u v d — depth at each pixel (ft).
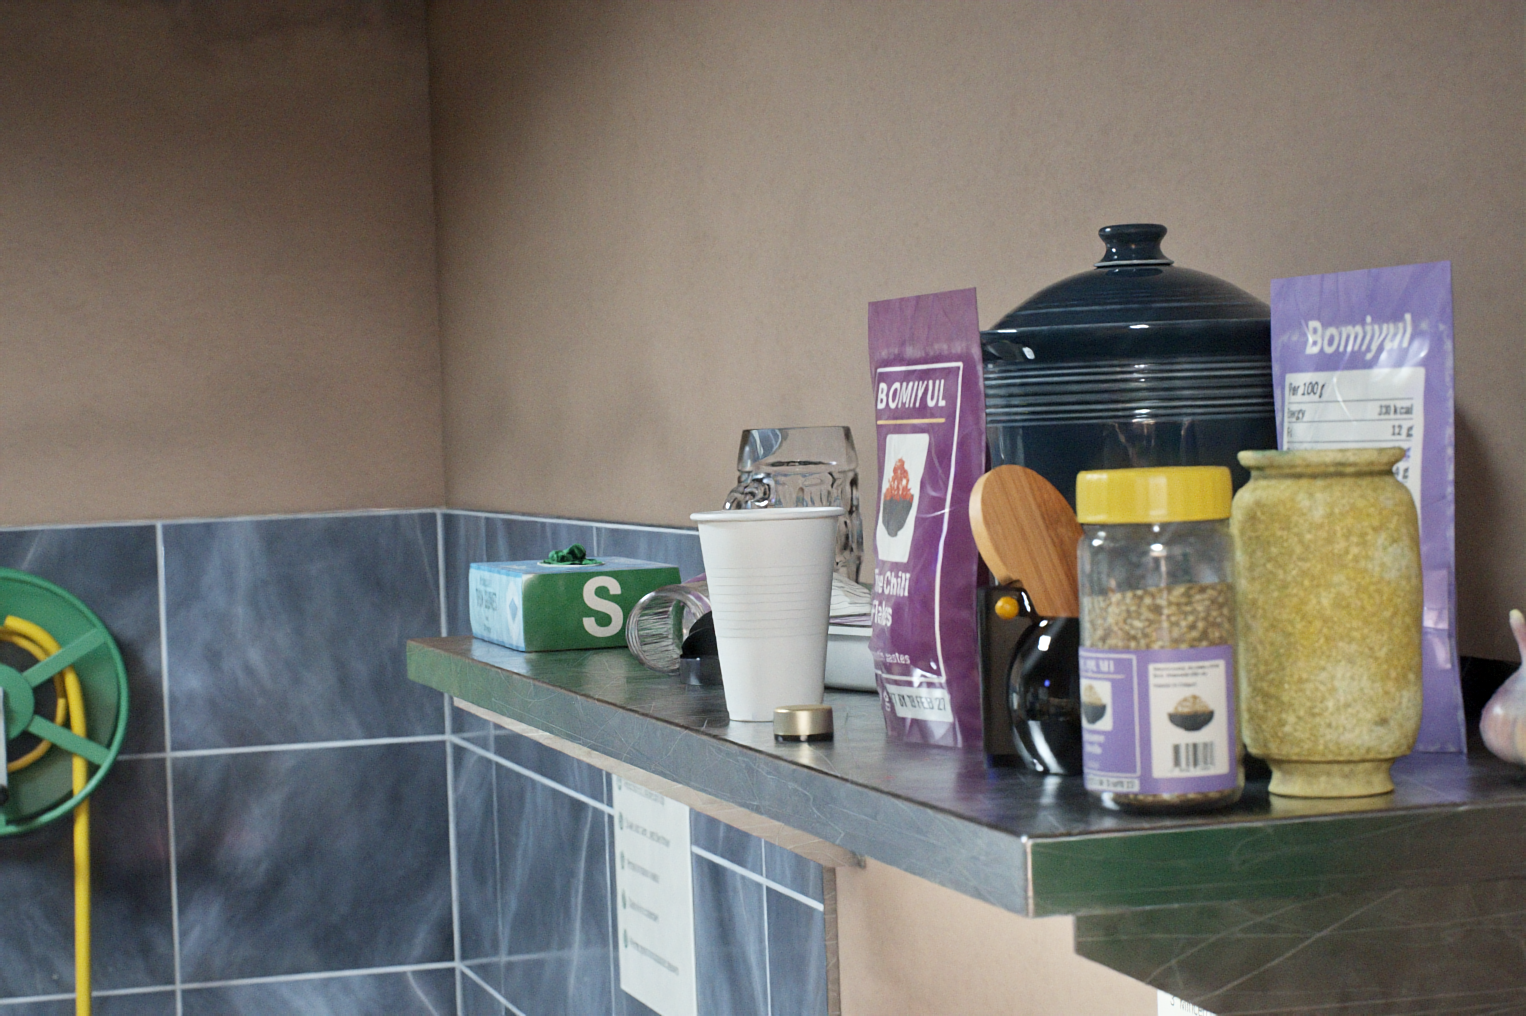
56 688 12.984
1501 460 5.104
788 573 5.534
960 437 4.996
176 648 13.692
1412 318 4.731
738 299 9.359
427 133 14.002
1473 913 4.209
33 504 13.559
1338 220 5.620
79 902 12.958
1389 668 4.175
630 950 10.836
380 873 13.935
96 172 13.621
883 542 5.222
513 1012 12.879
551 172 11.700
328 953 13.876
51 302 13.574
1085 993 6.937
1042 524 4.775
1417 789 4.258
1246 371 5.311
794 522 5.526
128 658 13.638
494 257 12.769
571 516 11.559
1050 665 4.555
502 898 12.996
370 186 13.936
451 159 13.558
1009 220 7.185
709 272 9.655
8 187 13.523
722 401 9.575
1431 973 4.193
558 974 12.016
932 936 7.910
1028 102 7.040
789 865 8.979
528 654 7.474
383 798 13.936
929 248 7.715
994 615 4.683
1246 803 4.176
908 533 5.095
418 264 13.995
